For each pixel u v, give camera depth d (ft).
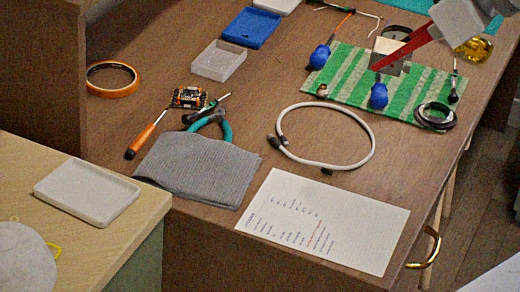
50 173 4.412
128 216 4.303
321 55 5.617
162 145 4.959
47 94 4.721
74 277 3.995
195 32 5.899
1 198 4.326
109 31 5.830
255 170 4.917
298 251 4.505
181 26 5.939
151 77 5.494
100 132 5.071
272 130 5.204
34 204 4.314
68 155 4.594
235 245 4.624
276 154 5.048
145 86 5.422
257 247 4.570
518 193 8.352
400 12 6.286
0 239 3.833
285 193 4.809
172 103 5.298
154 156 4.873
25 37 4.588
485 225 8.584
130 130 5.105
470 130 5.354
